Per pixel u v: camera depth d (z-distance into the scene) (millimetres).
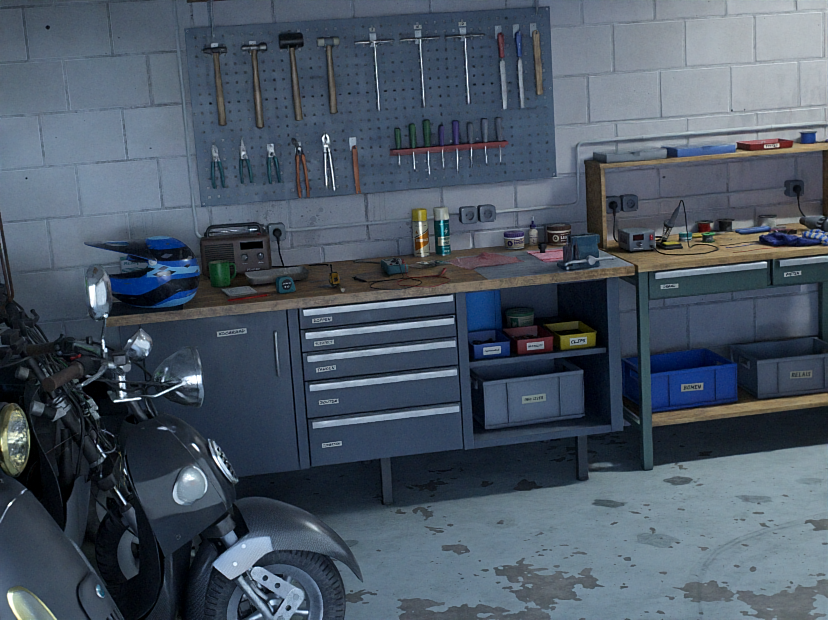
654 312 5977
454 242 5739
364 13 5484
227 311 4855
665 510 4994
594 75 5727
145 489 3514
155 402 4912
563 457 5675
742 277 5365
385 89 5536
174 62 5374
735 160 5924
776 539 4654
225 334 4915
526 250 5617
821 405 5553
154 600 3587
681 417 5456
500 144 5608
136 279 4816
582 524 4907
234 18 5387
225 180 5478
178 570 3688
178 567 3687
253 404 4985
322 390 5026
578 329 5451
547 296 5840
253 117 5453
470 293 5458
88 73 5318
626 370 5764
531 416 5355
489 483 5411
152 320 4809
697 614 4112
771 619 4046
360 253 5667
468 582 4458
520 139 5687
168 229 5493
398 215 5669
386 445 5116
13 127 5301
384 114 5555
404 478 5536
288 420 5022
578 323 5463
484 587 4410
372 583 4499
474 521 5005
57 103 5316
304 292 5001
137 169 5424
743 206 5972
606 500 5133
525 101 5661
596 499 5154
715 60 5814
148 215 5466
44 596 2732
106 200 5423
